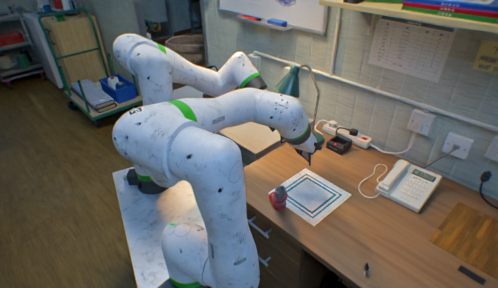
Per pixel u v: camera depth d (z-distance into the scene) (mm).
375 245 1085
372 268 1015
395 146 1492
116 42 1107
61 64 3742
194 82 1318
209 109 787
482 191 1285
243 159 2524
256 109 964
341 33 1465
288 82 1350
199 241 882
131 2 2859
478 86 1151
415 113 1325
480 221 1152
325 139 1615
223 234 673
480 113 1180
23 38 4068
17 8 4140
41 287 1834
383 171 1398
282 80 1368
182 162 577
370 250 1069
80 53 3496
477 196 1256
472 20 906
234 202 616
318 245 1093
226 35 2073
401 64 1320
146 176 1371
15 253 2033
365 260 1039
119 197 1407
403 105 1385
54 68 3879
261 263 1489
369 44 1388
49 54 3783
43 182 2595
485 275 982
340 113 1650
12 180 2630
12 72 4048
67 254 2014
